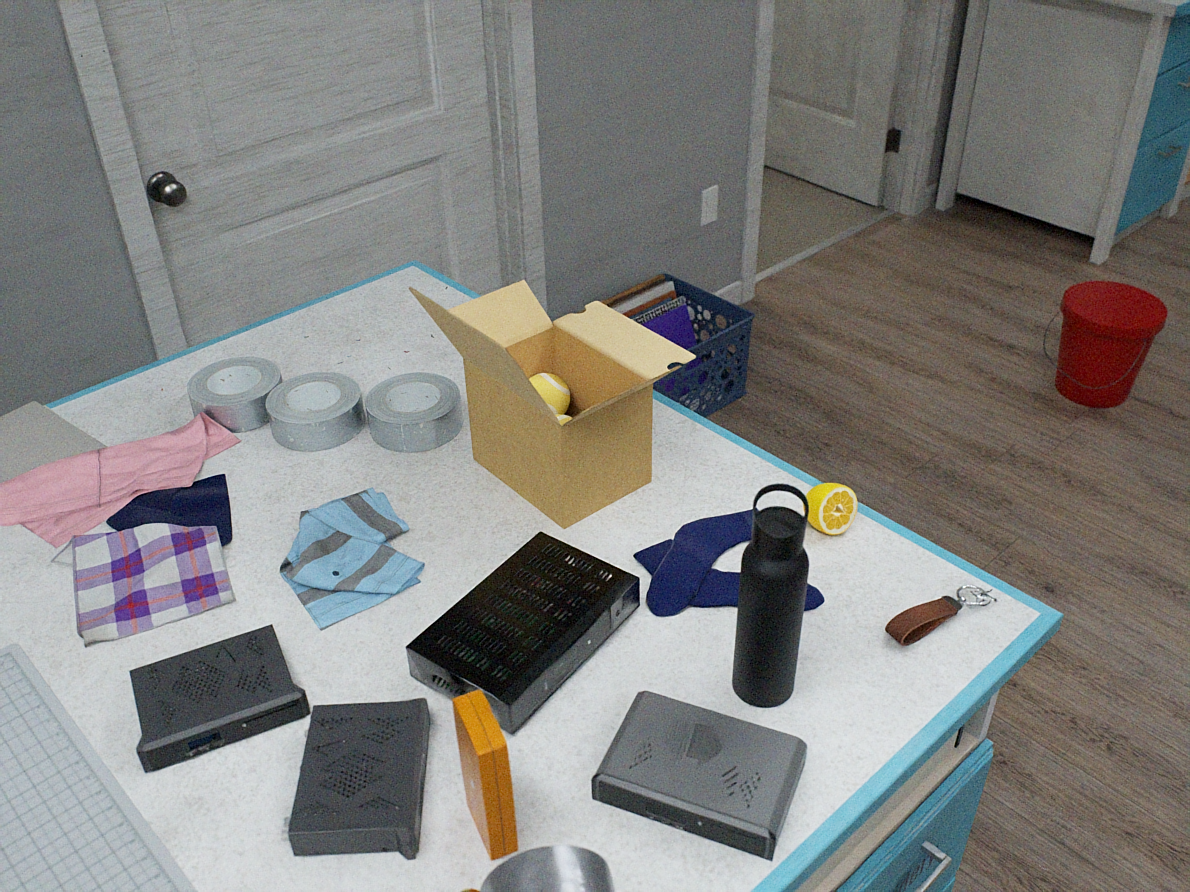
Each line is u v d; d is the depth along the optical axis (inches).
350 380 62.98
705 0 118.47
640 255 128.96
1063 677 93.02
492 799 37.92
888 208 170.12
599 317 59.19
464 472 59.00
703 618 49.93
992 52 155.36
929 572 52.13
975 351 135.73
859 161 168.53
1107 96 146.05
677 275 135.29
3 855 40.33
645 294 125.96
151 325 89.81
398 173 104.98
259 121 92.73
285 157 95.88
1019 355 134.84
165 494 56.93
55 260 82.78
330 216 101.52
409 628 49.70
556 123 111.41
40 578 52.72
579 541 54.34
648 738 42.62
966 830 57.35
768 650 43.60
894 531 54.56
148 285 88.16
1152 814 81.94
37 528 55.62
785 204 171.82
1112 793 83.53
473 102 107.05
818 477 115.84
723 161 132.08
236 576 52.65
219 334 98.69
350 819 39.87
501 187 112.58
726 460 59.50
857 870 49.01
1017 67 153.58
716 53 123.21
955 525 109.24
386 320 72.41
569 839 40.79
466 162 109.58
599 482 55.21
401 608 50.75
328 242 102.56
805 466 117.41
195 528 54.40
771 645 43.42
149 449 60.21
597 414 52.79
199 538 53.95
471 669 44.97
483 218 114.19
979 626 49.22
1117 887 77.17
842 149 170.07
